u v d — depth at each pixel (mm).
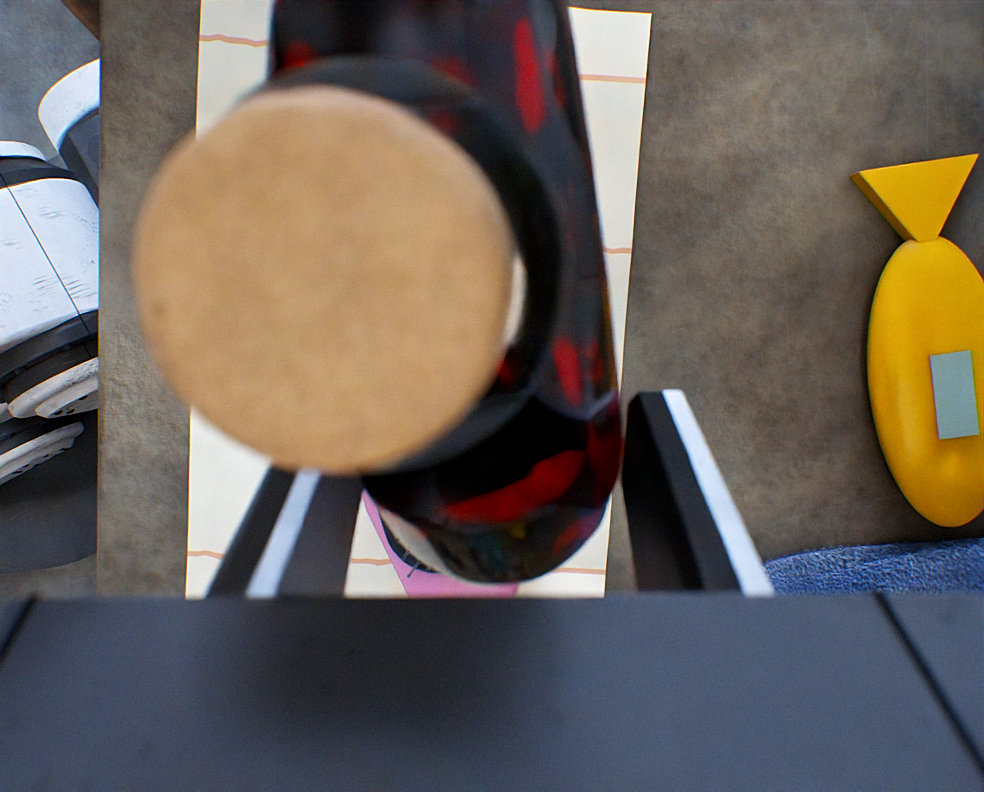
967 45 344
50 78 1129
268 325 51
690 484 107
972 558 350
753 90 347
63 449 903
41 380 572
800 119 348
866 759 59
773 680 65
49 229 569
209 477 371
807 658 66
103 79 352
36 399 575
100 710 63
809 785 57
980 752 59
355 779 58
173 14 348
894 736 60
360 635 69
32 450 859
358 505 139
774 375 362
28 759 60
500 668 66
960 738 60
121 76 351
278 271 50
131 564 378
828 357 361
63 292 564
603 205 353
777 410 364
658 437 118
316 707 63
